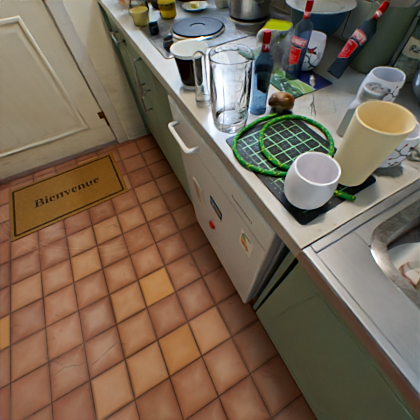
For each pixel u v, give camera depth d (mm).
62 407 913
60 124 1507
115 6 974
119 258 1267
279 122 483
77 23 1191
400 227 342
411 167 401
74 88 1399
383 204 360
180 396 919
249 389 923
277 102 470
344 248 327
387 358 253
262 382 934
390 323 271
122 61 1400
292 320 565
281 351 844
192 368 970
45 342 1047
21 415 904
